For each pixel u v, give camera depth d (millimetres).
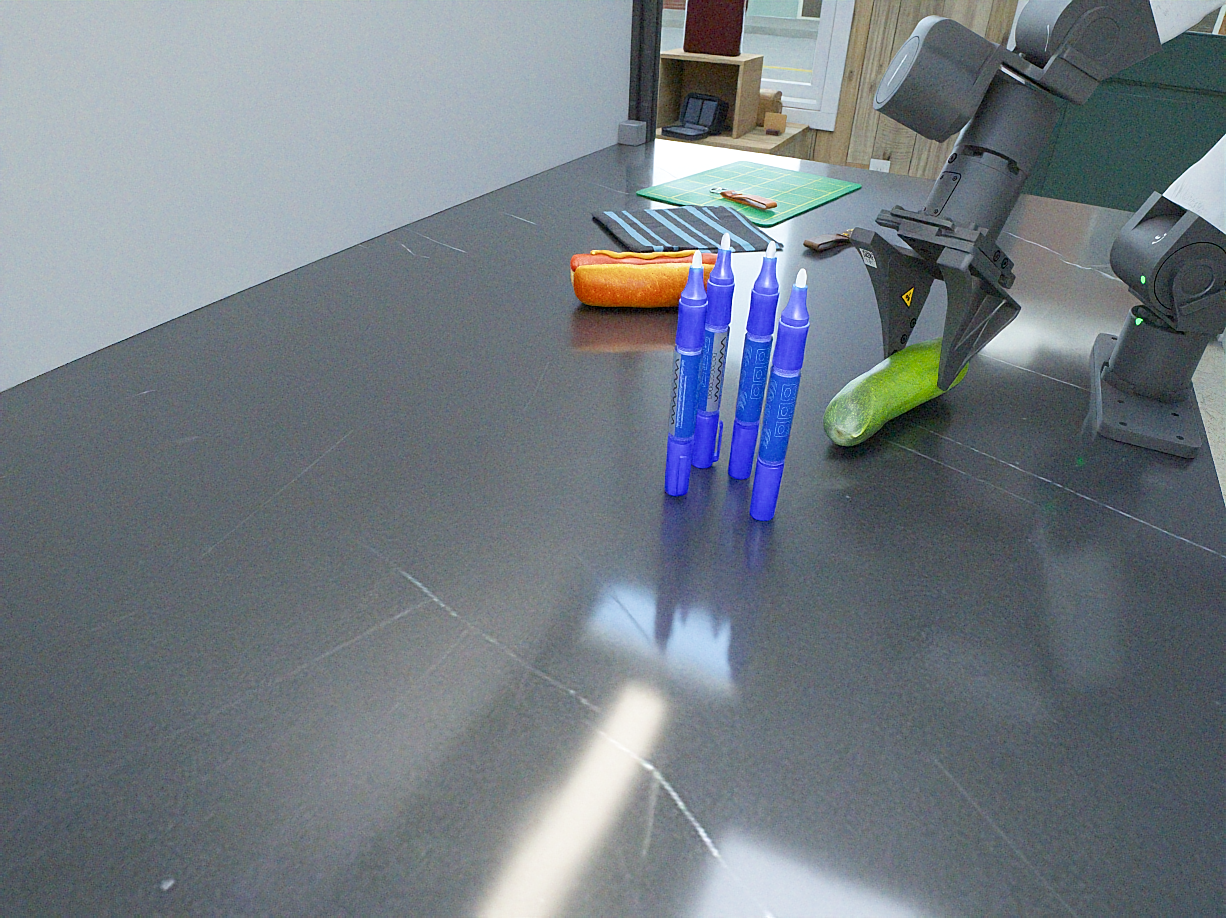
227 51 680
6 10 518
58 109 570
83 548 442
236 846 299
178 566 433
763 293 448
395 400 596
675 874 297
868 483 522
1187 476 540
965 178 531
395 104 884
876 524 485
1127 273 592
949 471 537
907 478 528
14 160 553
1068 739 352
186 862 293
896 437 572
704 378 493
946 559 458
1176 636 409
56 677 364
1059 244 986
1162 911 286
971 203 529
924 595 432
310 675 372
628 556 453
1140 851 306
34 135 560
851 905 288
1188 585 443
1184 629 413
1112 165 2608
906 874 298
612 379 634
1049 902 289
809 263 885
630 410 593
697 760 340
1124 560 461
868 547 466
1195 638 408
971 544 470
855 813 320
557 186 1130
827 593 431
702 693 371
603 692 370
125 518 467
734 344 697
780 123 2622
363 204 885
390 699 362
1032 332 744
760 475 467
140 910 276
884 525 484
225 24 670
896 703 369
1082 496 516
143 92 624
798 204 1081
